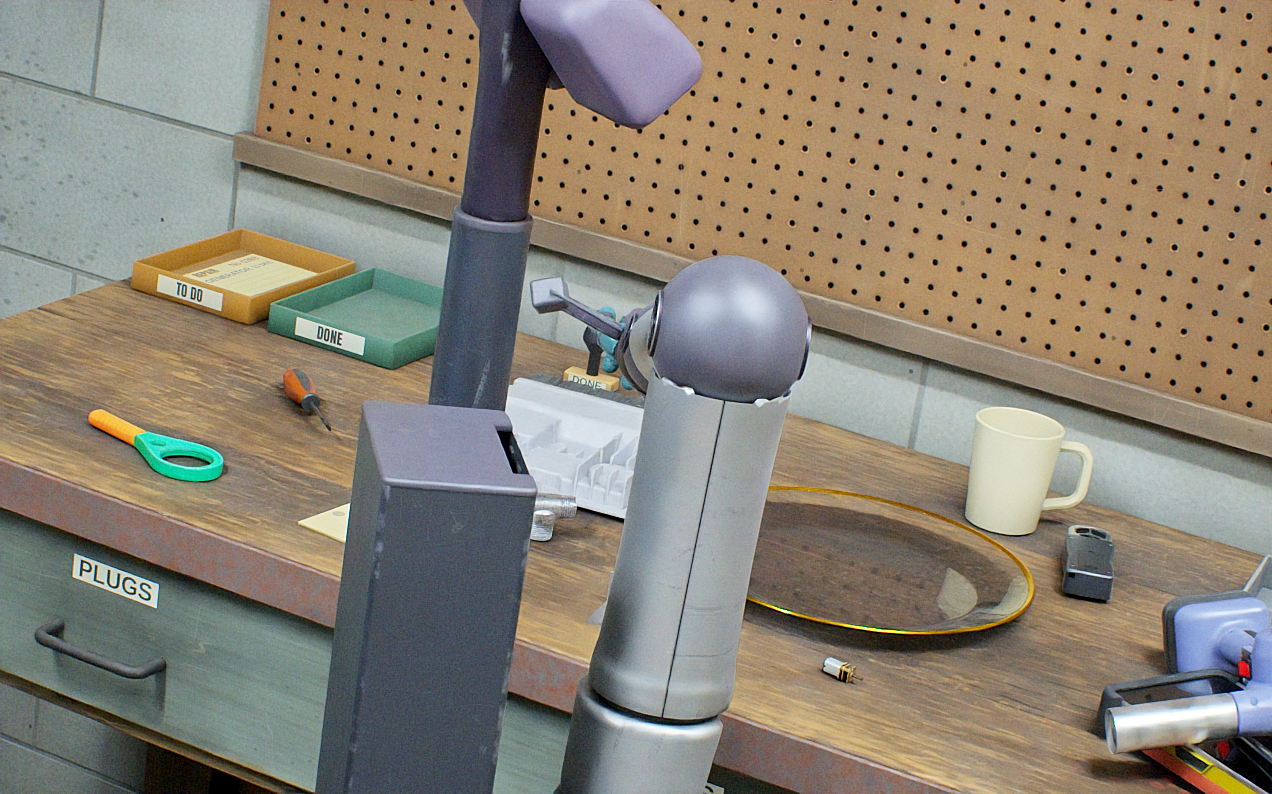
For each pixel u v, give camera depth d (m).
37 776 3.541
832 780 2.220
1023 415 2.745
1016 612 2.466
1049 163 2.763
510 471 1.788
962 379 2.871
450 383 1.949
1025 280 2.801
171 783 3.309
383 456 1.780
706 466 1.817
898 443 2.918
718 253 2.943
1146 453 2.801
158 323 2.928
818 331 2.930
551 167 3.007
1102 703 2.294
